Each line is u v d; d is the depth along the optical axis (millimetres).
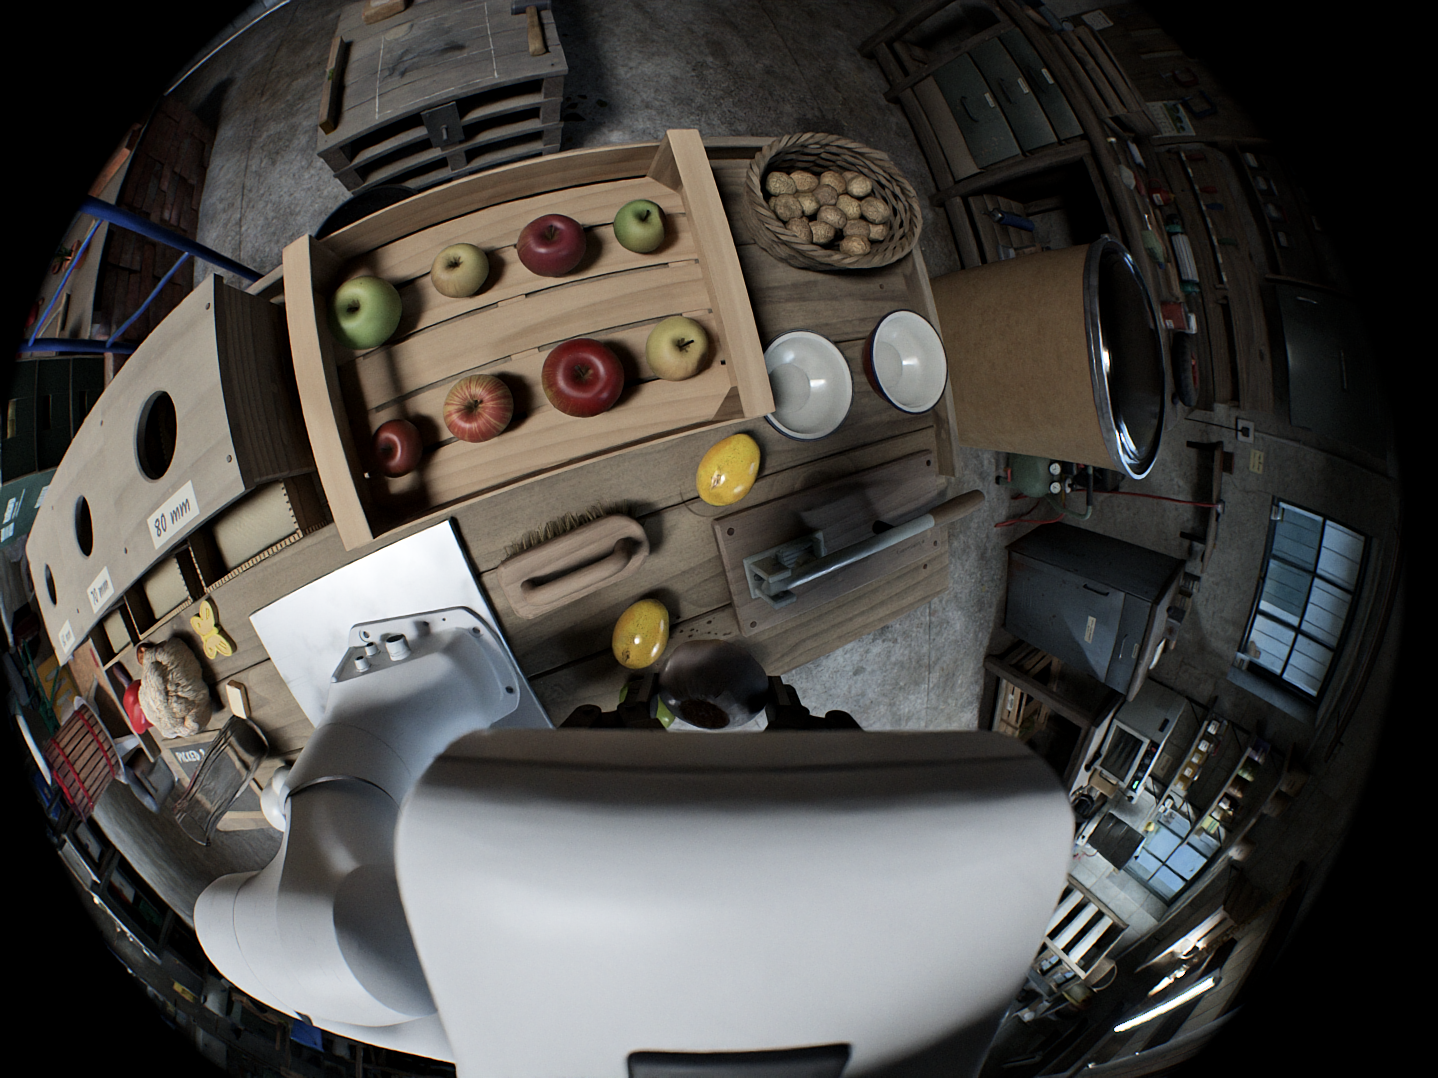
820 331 469
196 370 163
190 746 315
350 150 472
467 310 350
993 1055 1776
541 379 357
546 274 342
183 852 846
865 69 993
